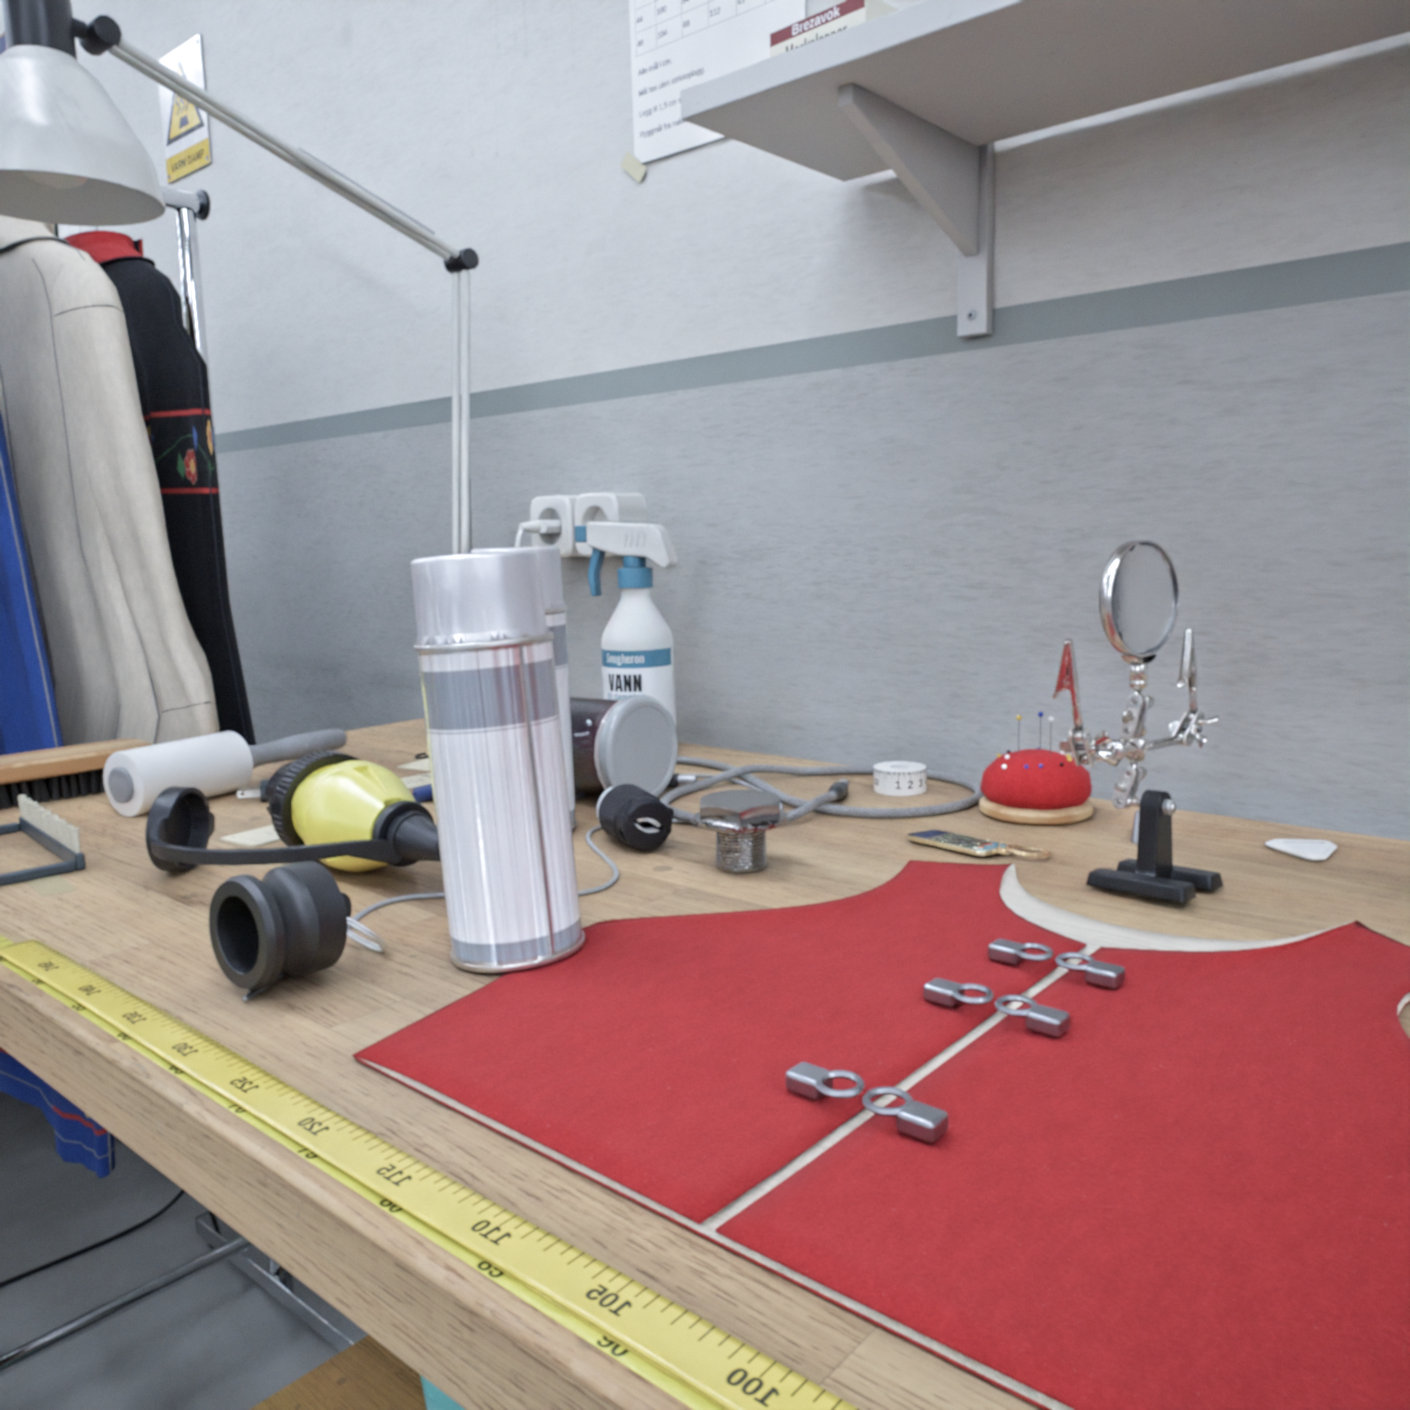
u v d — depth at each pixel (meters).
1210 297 0.794
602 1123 0.395
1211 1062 0.430
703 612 1.140
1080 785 0.789
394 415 1.437
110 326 1.151
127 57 0.933
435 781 0.545
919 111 0.797
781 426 1.048
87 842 0.812
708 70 1.045
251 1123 0.411
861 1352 0.289
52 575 1.269
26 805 0.826
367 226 1.422
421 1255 0.333
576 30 1.150
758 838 0.695
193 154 1.672
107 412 1.152
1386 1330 0.288
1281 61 0.727
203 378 1.237
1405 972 0.508
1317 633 0.777
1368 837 0.738
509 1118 0.399
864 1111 0.405
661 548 1.030
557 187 1.197
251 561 1.722
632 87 1.107
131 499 1.148
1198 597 0.825
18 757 0.944
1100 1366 0.275
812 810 0.822
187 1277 1.557
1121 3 0.639
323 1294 0.372
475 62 1.254
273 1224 0.390
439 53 1.292
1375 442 0.740
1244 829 0.765
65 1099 1.275
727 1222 0.336
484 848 0.535
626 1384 0.280
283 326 1.579
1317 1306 0.296
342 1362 1.262
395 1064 0.444
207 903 0.666
